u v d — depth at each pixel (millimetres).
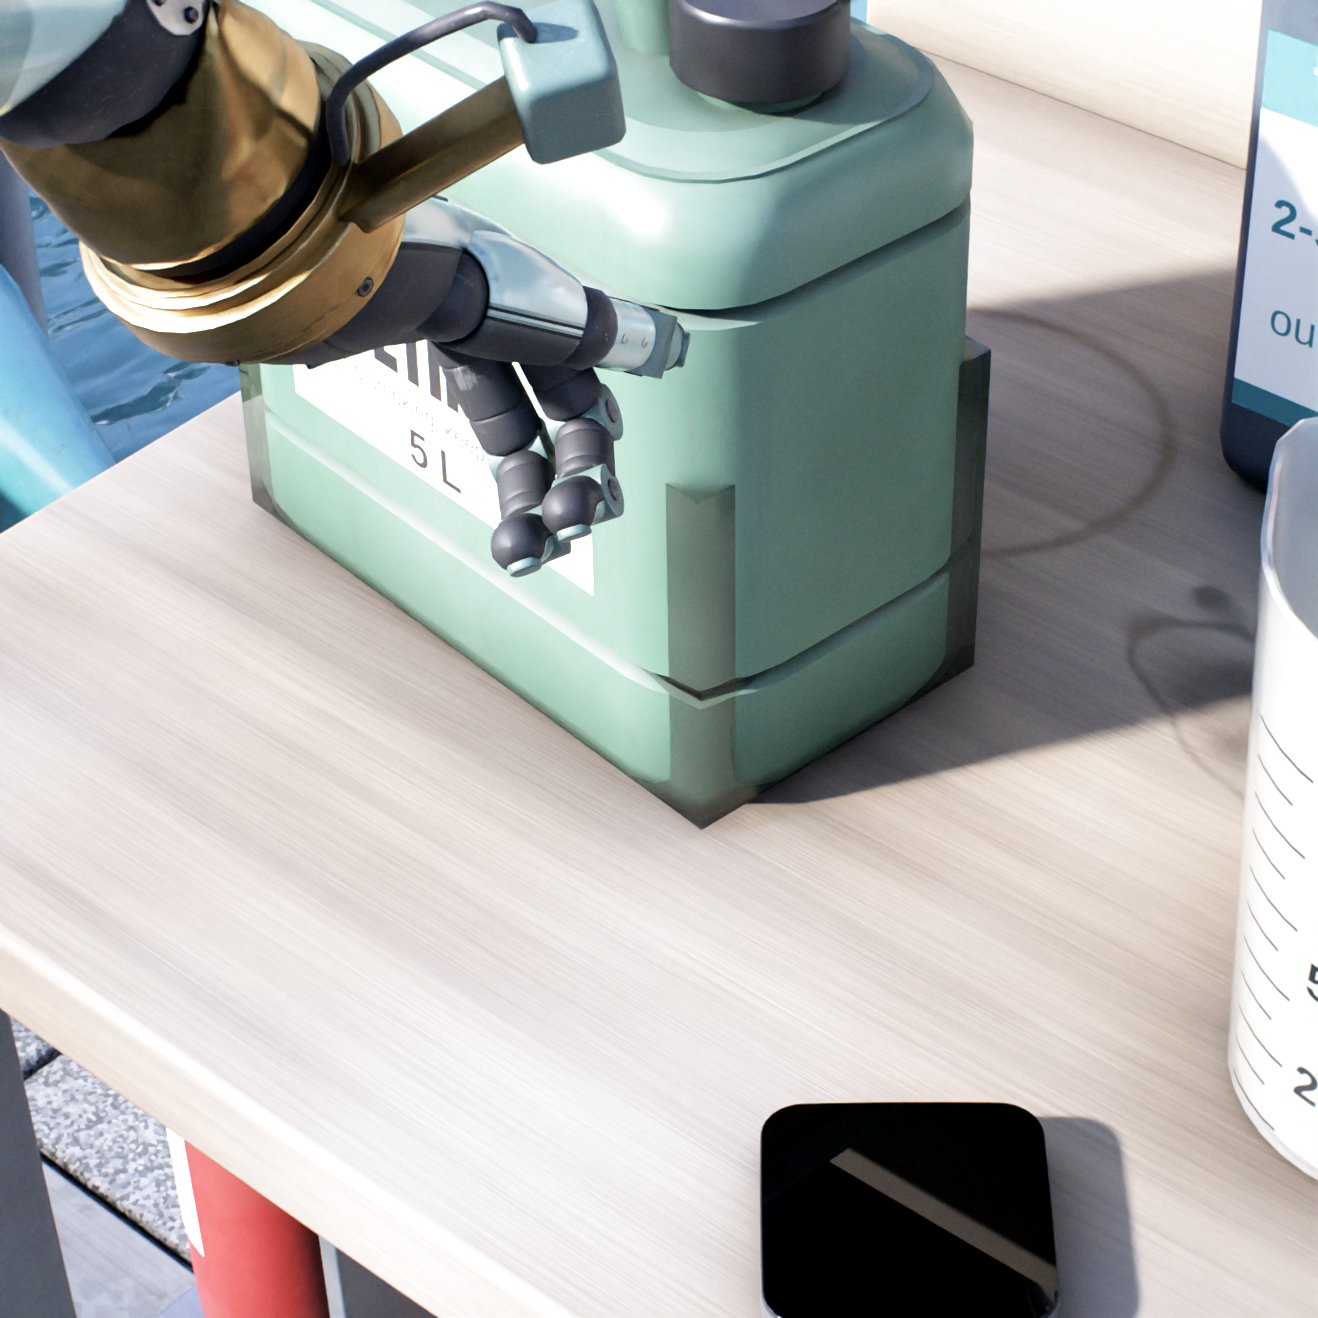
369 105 575
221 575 953
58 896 836
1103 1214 742
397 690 907
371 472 902
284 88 548
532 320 630
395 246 582
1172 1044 788
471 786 872
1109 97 1183
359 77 536
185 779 876
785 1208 729
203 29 533
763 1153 743
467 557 883
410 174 550
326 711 900
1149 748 883
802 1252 718
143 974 812
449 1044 791
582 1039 792
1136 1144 761
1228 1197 746
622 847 851
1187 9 1137
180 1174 1331
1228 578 947
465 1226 742
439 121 548
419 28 523
